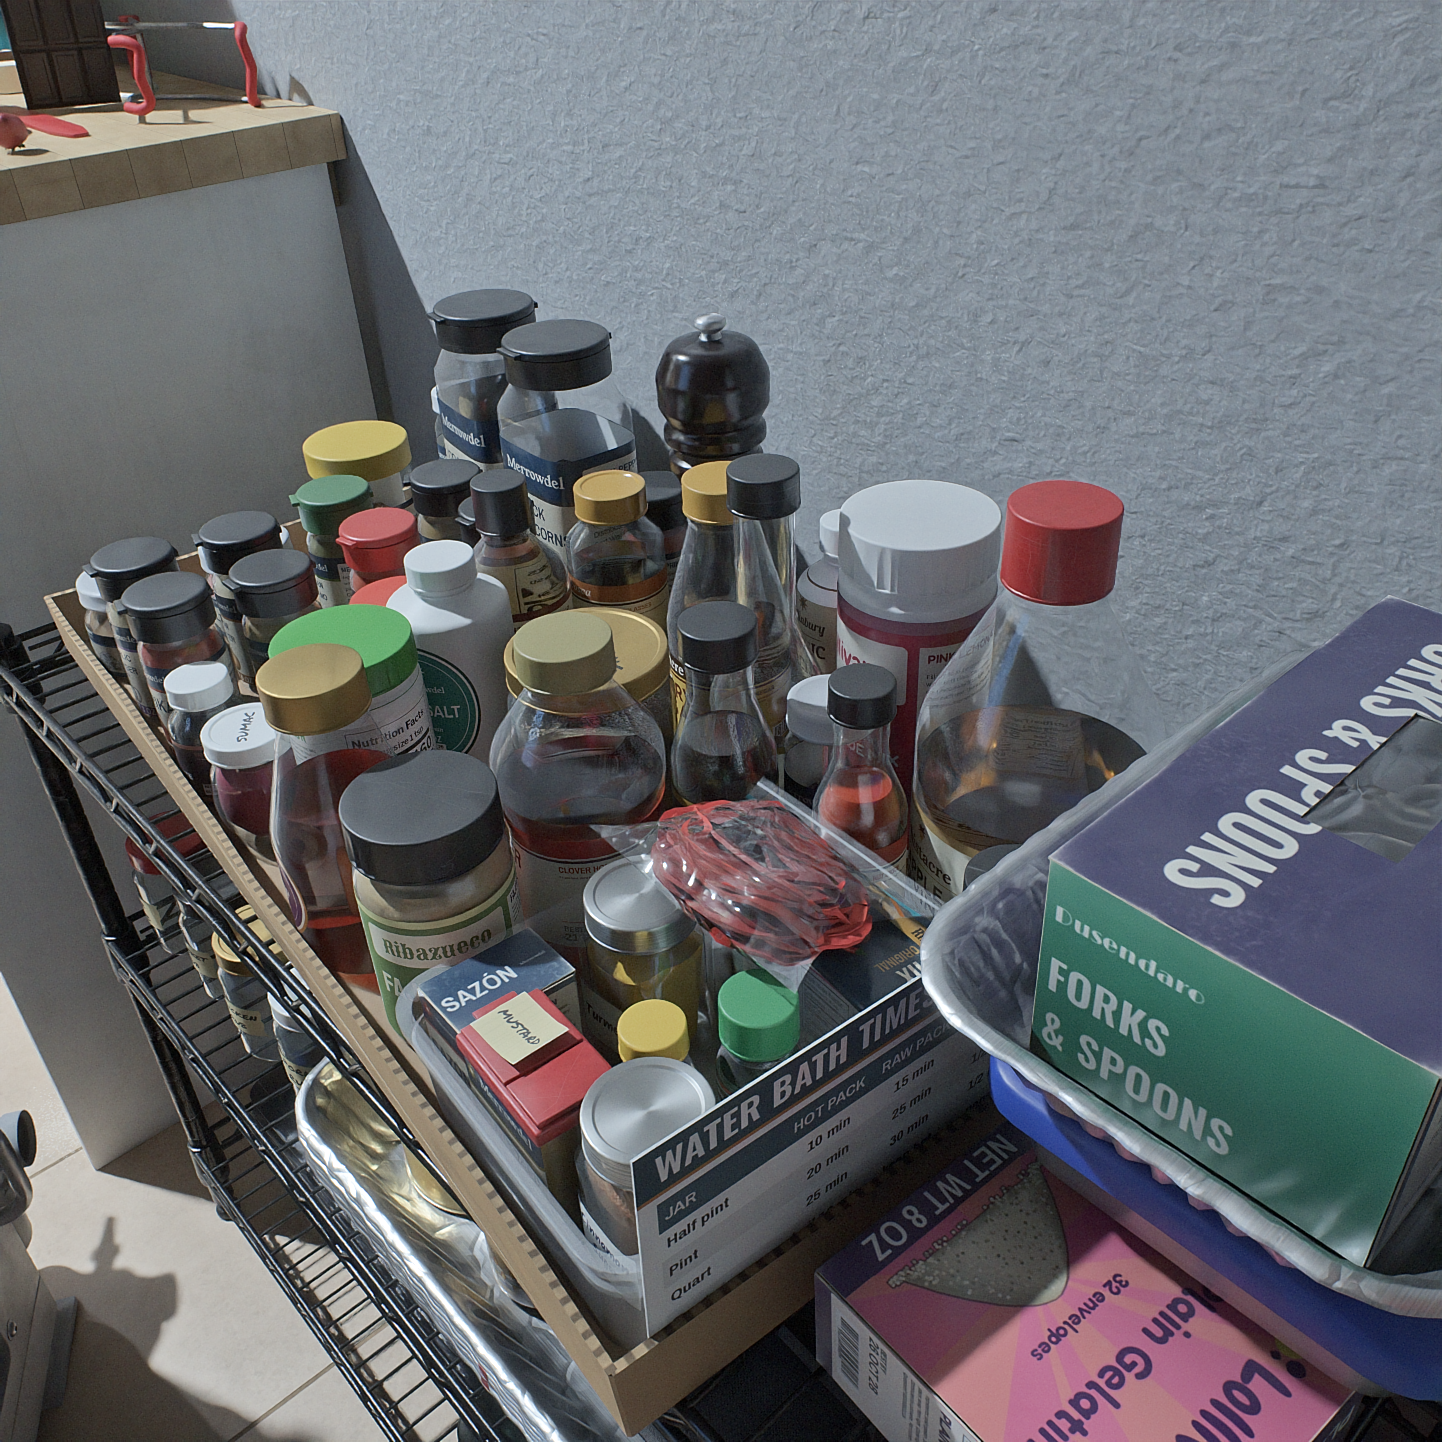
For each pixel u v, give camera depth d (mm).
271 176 1033
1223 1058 368
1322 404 556
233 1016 914
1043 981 412
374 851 518
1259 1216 335
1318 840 389
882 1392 430
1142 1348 408
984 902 435
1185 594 644
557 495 820
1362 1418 442
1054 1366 405
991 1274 431
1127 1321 415
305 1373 1114
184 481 1081
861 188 690
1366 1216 354
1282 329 555
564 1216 482
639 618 685
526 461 828
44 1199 1267
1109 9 555
